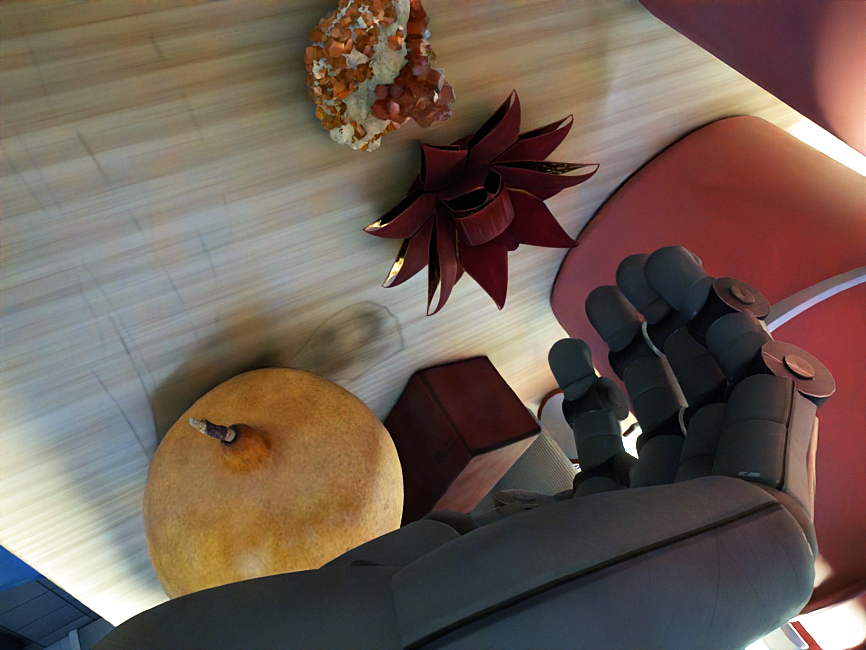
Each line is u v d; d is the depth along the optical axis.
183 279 0.175
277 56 0.141
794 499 0.089
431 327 0.273
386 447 0.199
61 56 0.117
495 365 0.345
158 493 0.179
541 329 0.343
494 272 0.217
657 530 0.073
